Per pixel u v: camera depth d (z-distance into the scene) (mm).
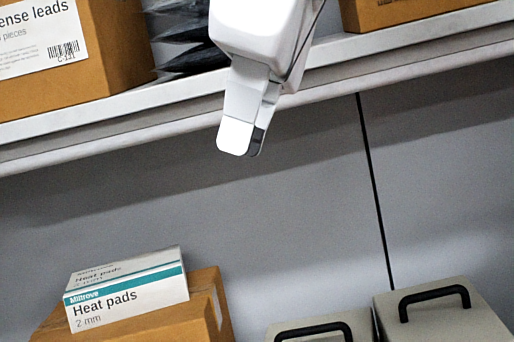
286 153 1069
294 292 1103
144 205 1097
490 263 1075
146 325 864
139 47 895
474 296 915
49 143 779
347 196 1073
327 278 1096
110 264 984
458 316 871
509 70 1027
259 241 1094
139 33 908
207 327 848
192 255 1105
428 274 1084
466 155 1051
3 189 1108
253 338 1120
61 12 737
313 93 752
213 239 1098
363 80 746
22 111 762
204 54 759
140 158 1085
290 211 1083
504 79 1029
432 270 1083
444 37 732
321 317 1010
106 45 764
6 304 1139
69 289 914
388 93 1044
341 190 1072
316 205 1078
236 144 408
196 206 1091
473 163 1052
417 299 884
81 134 775
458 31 708
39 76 752
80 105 747
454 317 871
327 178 1070
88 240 1112
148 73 922
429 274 1084
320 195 1075
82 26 739
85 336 878
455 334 828
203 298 907
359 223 1078
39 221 1112
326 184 1072
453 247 1075
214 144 1074
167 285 906
